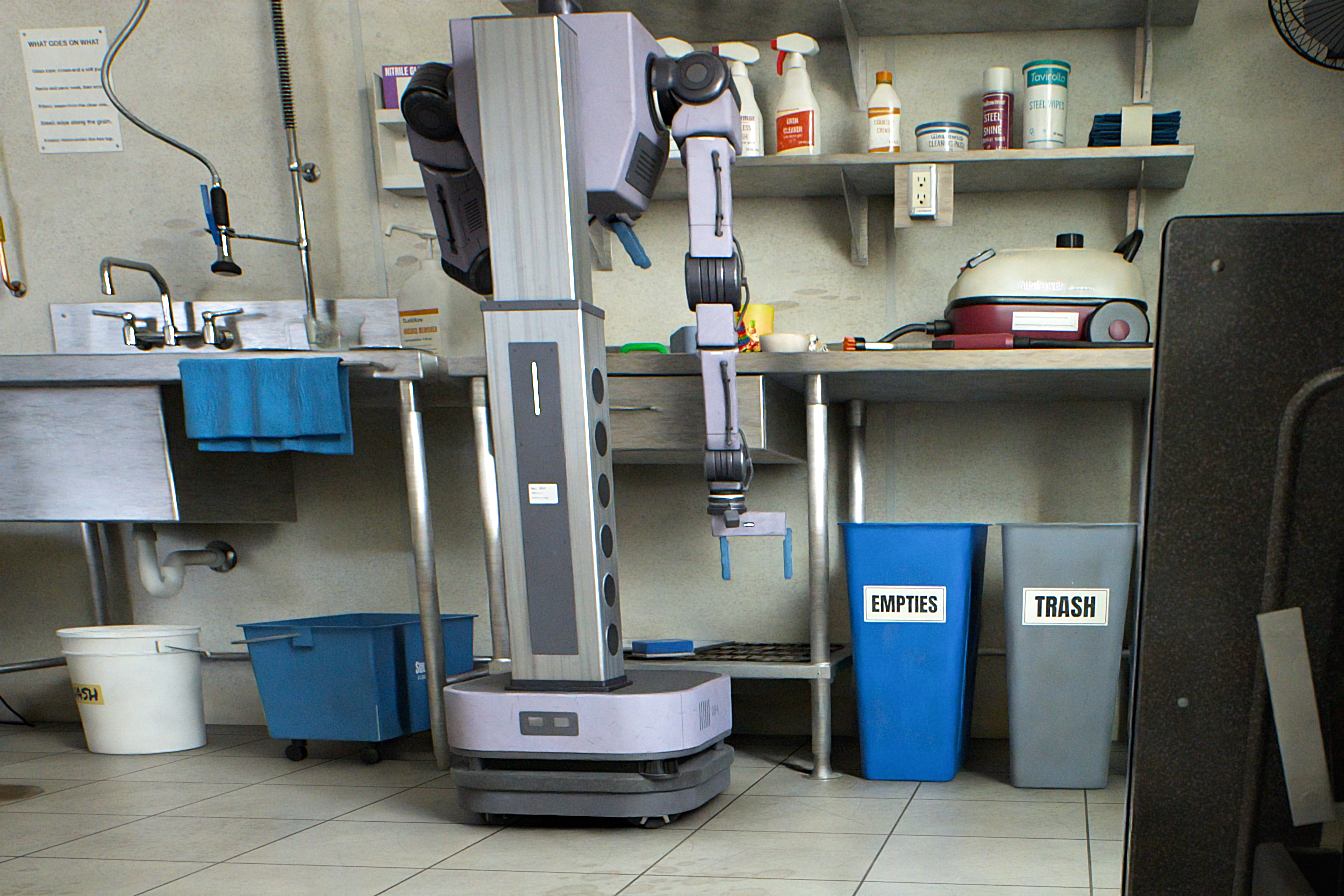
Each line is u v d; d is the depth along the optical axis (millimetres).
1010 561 2631
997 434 3243
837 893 1972
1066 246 2826
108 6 3175
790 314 3214
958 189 3061
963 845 2277
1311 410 775
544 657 2318
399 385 2736
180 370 2696
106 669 3099
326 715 2986
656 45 2246
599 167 2192
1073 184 3015
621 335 3268
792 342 2723
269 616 3568
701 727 2399
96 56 3207
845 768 3015
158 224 3307
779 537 3368
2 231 3316
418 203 3230
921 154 2833
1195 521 809
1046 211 3091
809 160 2859
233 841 2292
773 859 2176
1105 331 2750
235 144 3235
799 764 3065
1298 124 2988
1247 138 3006
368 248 3272
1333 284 745
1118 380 2758
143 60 3202
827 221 3146
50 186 3308
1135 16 2900
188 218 3296
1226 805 888
